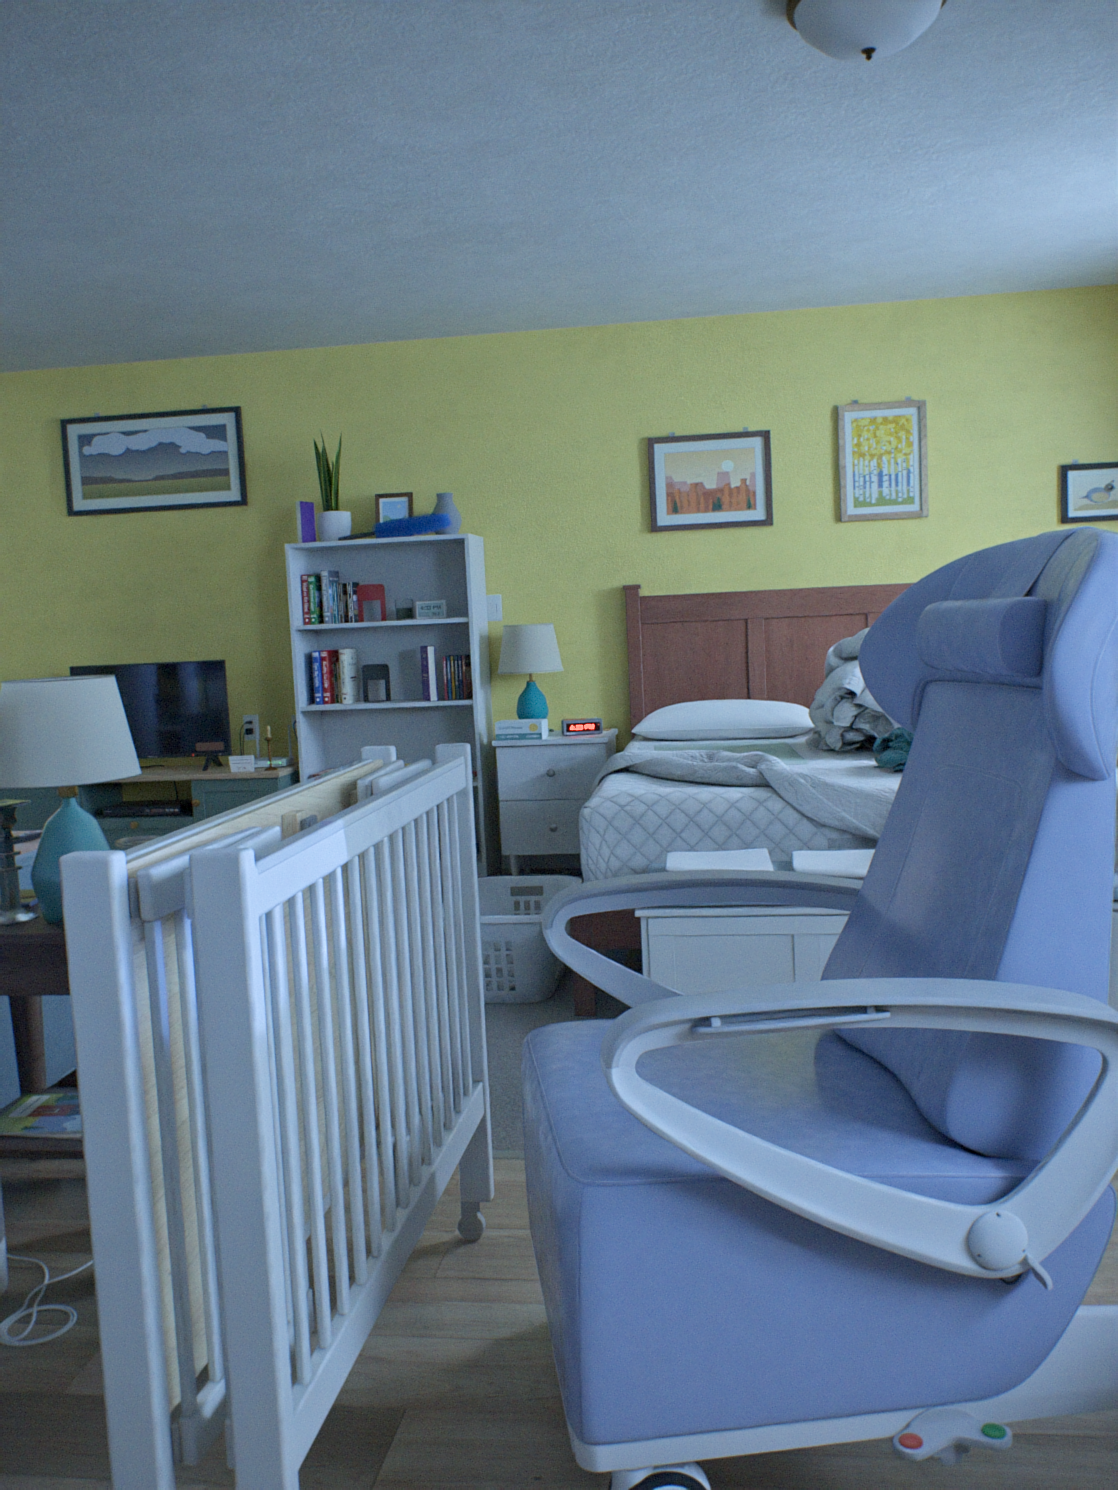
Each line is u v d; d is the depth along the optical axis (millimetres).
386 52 2802
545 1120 1650
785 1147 1525
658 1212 1448
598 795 3638
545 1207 1653
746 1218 1460
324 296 4829
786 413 5444
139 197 3649
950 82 3109
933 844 1854
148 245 4099
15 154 3285
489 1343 1994
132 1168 1289
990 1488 1616
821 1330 1483
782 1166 1425
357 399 5695
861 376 5387
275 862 1329
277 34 2693
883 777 3749
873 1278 1485
